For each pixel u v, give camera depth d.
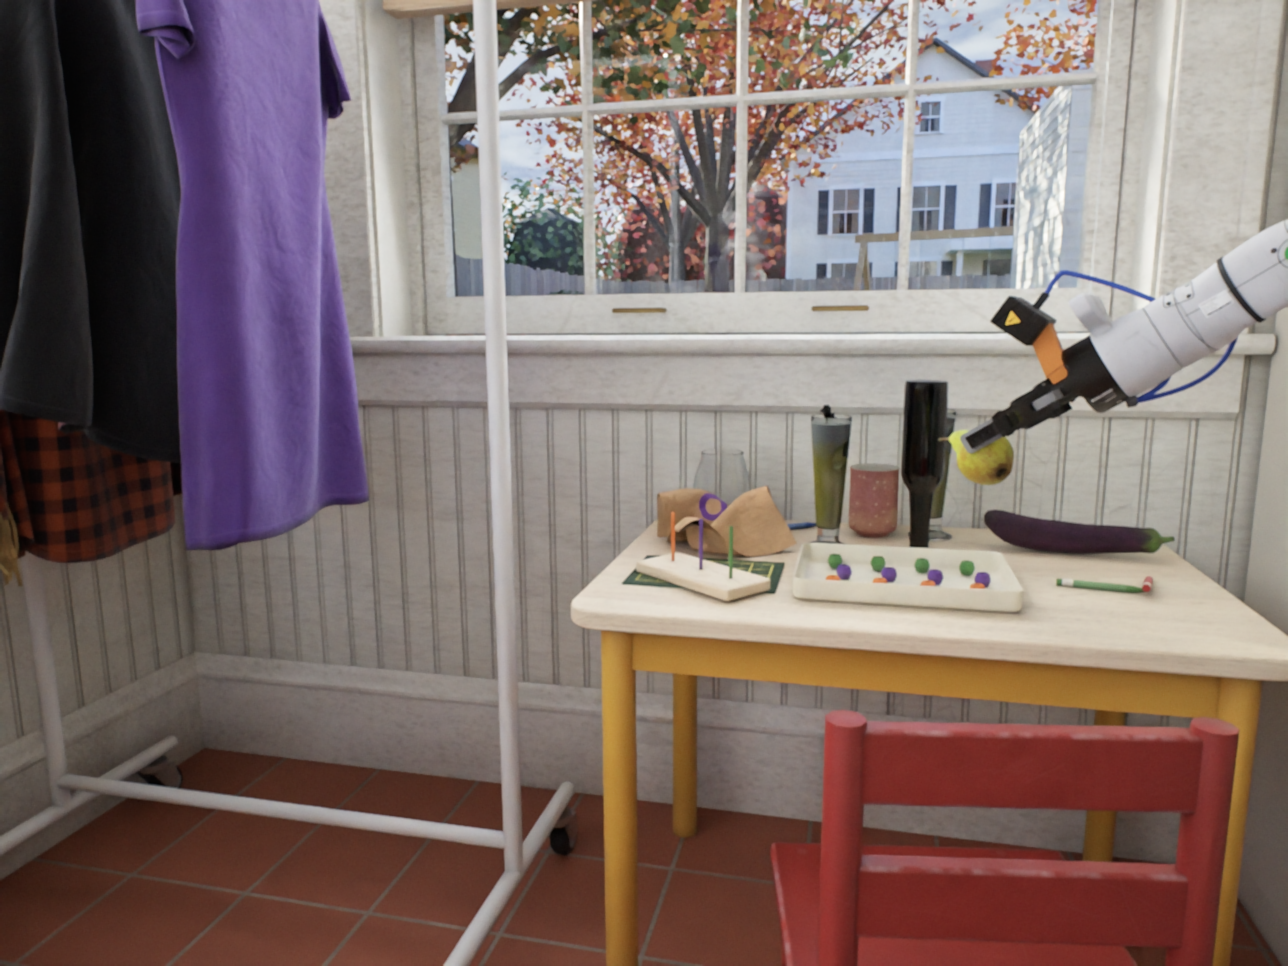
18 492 1.102
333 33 1.469
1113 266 1.390
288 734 1.728
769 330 1.522
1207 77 1.196
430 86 1.589
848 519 1.311
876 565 1.093
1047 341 0.909
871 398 1.368
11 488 1.098
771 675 0.972
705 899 1.305
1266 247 0.779
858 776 0.602
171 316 1.113
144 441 1.081
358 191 1.506
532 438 1.523
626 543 1.515
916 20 1.400
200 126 0.990
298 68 1.147
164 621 1.686
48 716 1.346
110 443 1.051
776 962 1.175
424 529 1.600
